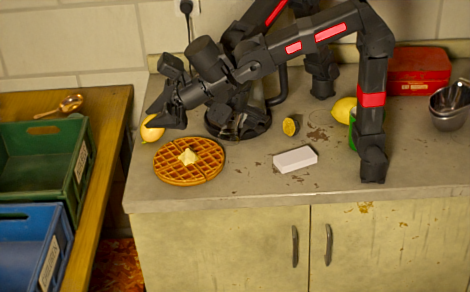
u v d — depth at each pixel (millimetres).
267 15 1306
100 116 1762
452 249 1542
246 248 1527
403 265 1576
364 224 1482
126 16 1781
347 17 1137
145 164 1504
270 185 1415
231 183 1428
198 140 1544
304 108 1664
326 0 1759
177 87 1222
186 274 1583
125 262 2162
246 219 1466
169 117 1226
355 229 1492
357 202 1438
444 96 1578
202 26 1804
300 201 1399
